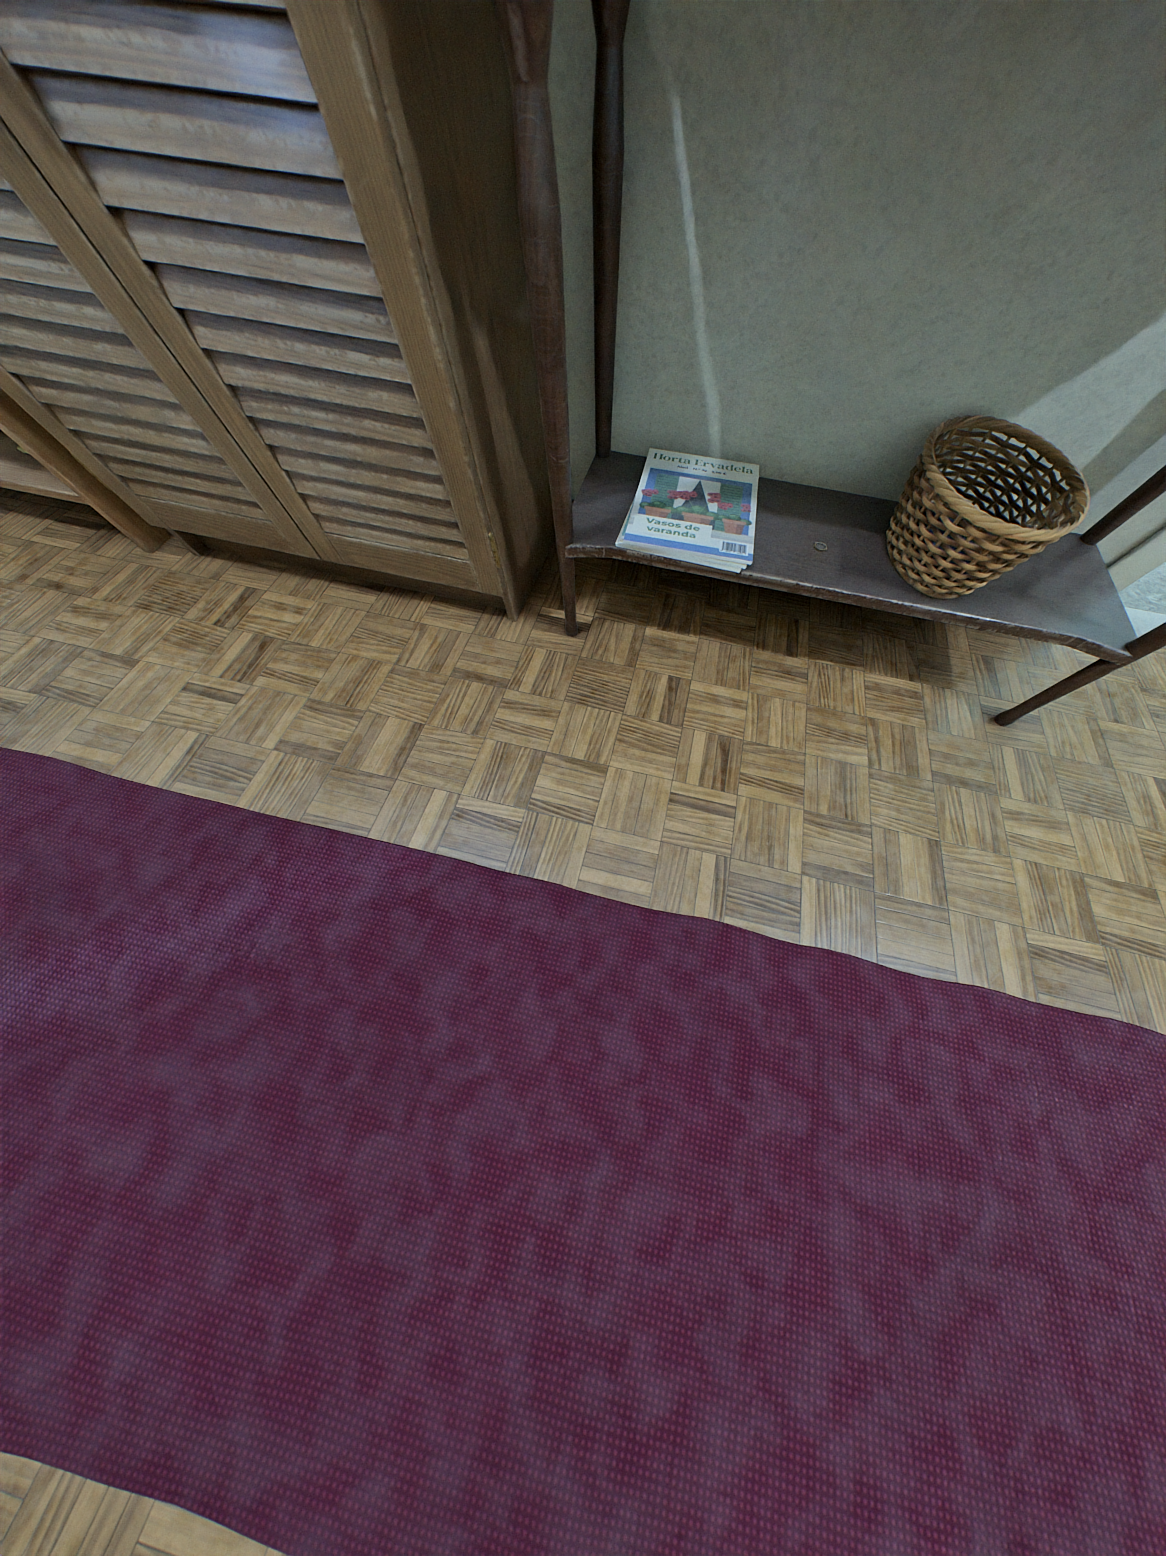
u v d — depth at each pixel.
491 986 0.496
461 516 0.559
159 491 0.651
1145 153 0.374
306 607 0.755
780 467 0.670
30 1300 0.372
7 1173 0.408
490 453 0.531
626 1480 0.343
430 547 0.627
